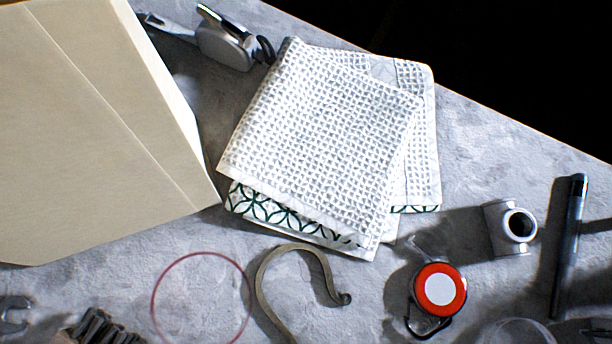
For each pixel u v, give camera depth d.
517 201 0.403
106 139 0.205
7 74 0.143
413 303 0.374
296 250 0.381
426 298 0.361
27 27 0.126
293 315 0.367
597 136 1.412
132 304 0.362
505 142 0.418
